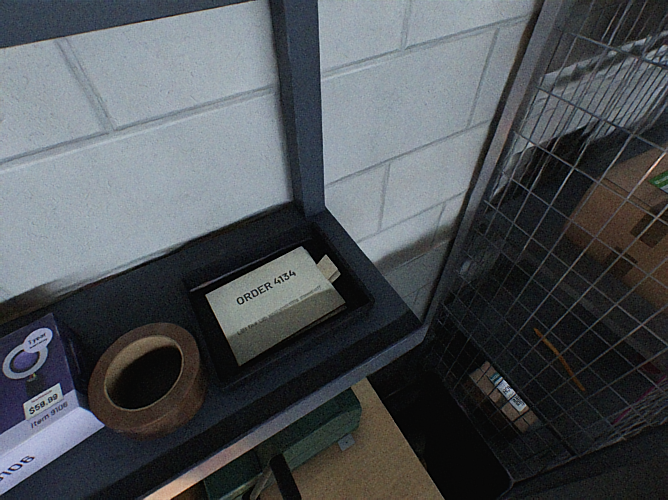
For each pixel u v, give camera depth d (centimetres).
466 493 145.2
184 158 47.2
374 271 52.3
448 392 132.3
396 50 53.3
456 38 57.8
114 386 39.2
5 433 33.6
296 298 48.2
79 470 36.6
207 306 48.5
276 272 51.1
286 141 53.8
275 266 51.8
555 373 114.9
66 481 36.0
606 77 92.5
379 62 53.2
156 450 37.7
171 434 38.7
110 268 52.4
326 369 43.0
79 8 29.1
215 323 46.8
